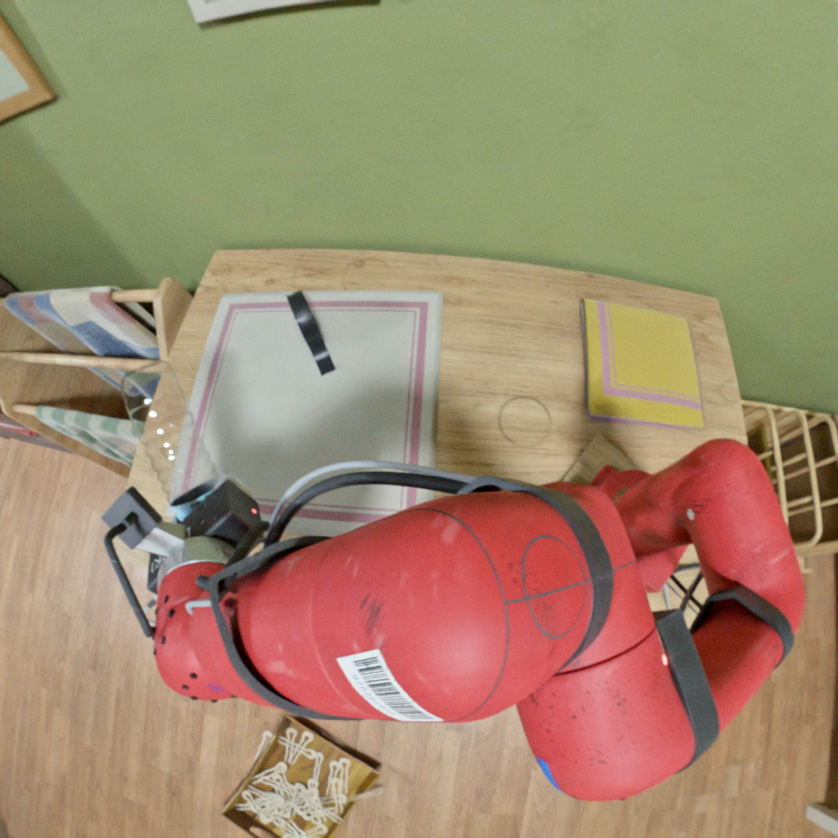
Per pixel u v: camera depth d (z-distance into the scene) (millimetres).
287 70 403
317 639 118
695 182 473
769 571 226
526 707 161
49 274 824
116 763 987
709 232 549
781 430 1118
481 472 556
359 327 644
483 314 650
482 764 1043
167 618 221
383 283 677
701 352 621
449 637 95
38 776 918
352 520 534
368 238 701
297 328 647
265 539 232
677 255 615
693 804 917
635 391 574
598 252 653
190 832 907
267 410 594
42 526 1329
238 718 1096
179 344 646
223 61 383
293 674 127
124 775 971
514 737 1075
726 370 608
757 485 248
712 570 262
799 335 716
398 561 110
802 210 447
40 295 694
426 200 606
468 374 610
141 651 1166
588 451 554
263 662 137
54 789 907
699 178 465
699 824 881
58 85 368
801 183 408
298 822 946
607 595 132
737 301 679
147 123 460
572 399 593
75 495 1385
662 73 344
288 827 936
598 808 952
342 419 587
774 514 240
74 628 1178
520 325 641
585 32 323
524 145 487
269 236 710
